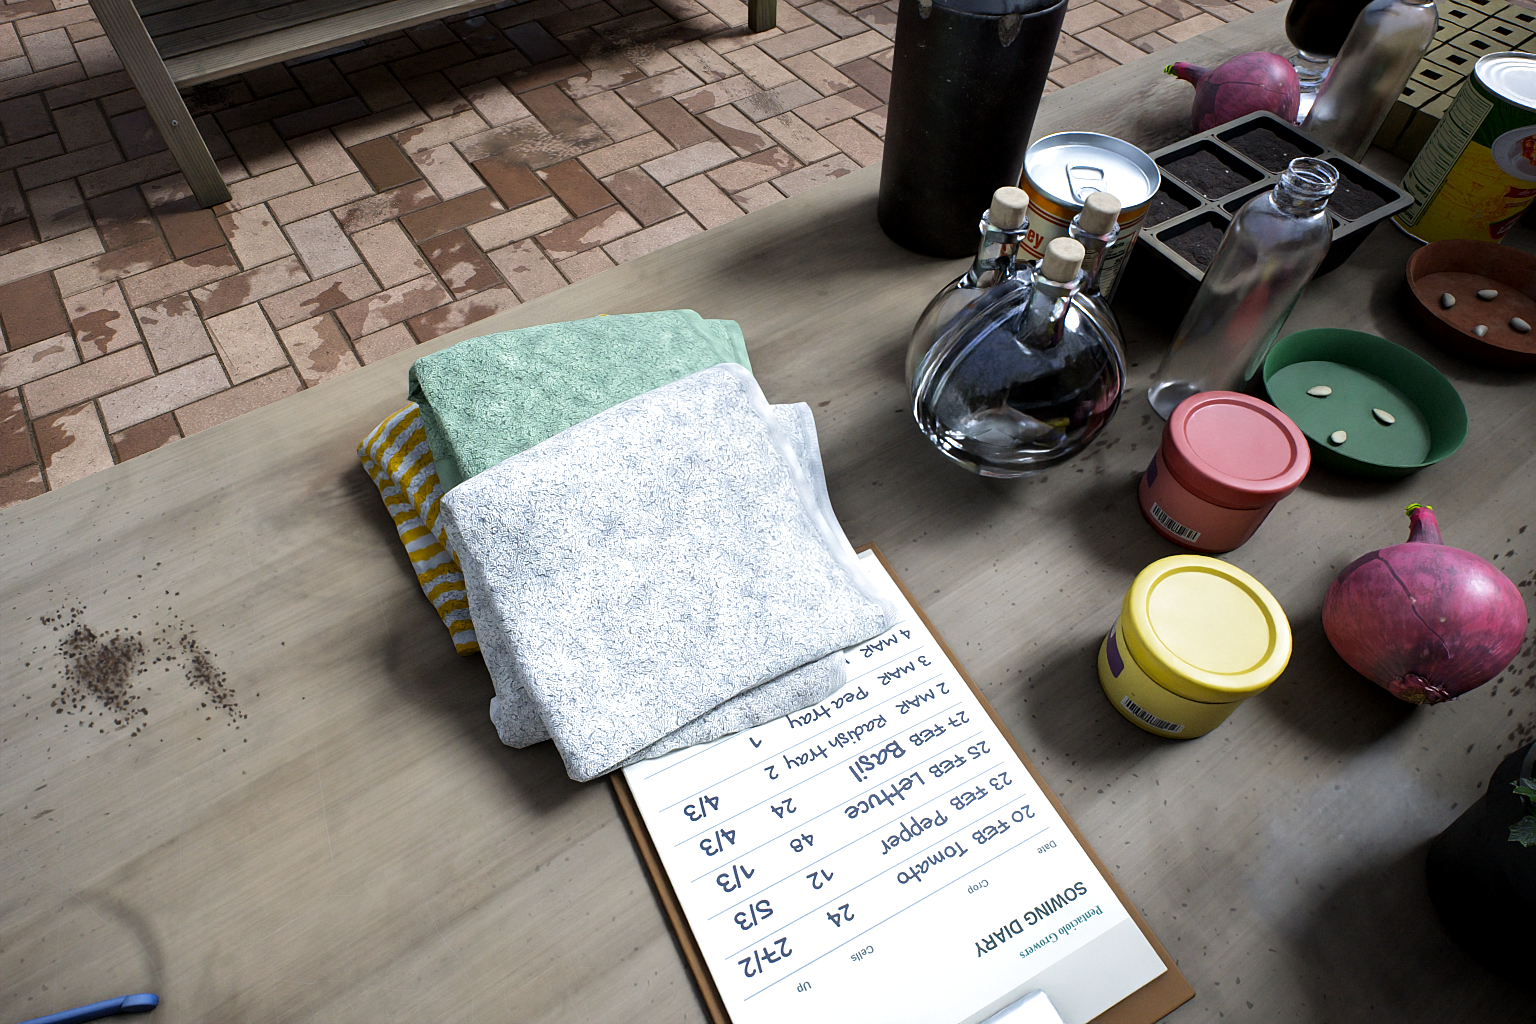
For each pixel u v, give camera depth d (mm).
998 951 359
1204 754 417
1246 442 457
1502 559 484
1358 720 428
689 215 2060
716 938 361
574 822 395
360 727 419
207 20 2043
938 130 554
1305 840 394
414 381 464
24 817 393
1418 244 643
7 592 459
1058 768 412
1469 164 597
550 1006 352
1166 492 472
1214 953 367
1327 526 495
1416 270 607
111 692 427
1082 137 521
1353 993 359
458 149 2201
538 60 2452
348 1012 350
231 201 2063
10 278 1896
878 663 433
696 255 625
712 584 414
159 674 434
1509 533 494
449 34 2529
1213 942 369
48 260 1932
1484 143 585
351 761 409
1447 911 369
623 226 2027
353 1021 349
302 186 2100
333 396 542
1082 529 492
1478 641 383
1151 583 404
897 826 388
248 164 2148
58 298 1866
